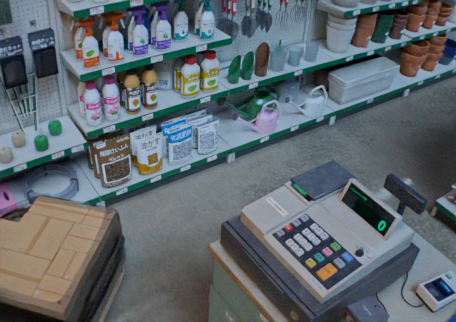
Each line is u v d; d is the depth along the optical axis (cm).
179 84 288.1
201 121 304.3
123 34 272.2
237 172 315.9
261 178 312.6
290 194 147.2
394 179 134.2
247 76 306.5
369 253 130.4
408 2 353.1
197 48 266.7
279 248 134.4
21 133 249.9
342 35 338.5
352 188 142.0
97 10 220.6
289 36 348.3
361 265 127.8
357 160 333.1
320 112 352.0
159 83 290.7
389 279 138.5
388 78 381.3
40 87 259.6
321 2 333.5
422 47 390.0
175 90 291.6
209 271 251.4
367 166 328.5
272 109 329.0
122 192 281.0
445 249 270.3
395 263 135.7
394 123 373.6
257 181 310.0
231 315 156.8
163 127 291.7
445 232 281.4
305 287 127.9
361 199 139.6
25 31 237.1
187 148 296.8
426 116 385.6
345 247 132.7
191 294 239.1
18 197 267.7
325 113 355.5
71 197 269.3
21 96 249.4
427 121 379.6
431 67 421.3
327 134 355.7
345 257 129.3
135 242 263.9
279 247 134.6
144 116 271.4
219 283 156.3
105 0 223.3
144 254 257.6
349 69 372.8
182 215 282.6
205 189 301.4
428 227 284.3
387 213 133.2
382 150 344.2
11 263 188.3
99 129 258.6
